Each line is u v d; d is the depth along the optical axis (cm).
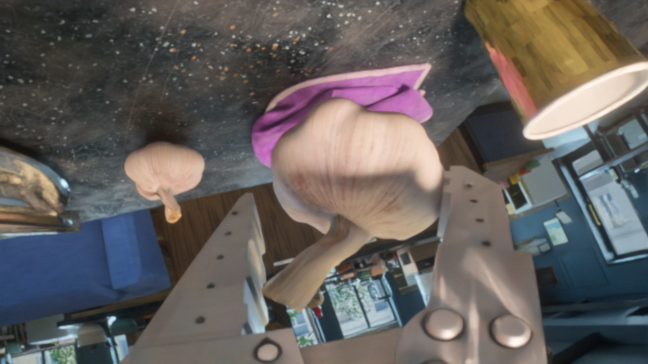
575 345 349.6
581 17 15.1
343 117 10.0
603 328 406.2
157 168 23.7
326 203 10.5
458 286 5.7
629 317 390.2
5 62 14.2
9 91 15.9
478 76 30.8
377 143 9.6
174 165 24.4
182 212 197.9
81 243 99.1
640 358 327.4
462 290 5.6
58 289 95.1
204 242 193.5
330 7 18.2
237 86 22.6
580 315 569.9
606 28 14.8
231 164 33.8
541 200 356.6
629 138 431.2
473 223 8.6
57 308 97.5
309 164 10.1
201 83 21.1
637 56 14.1
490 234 8.2
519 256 6.2
